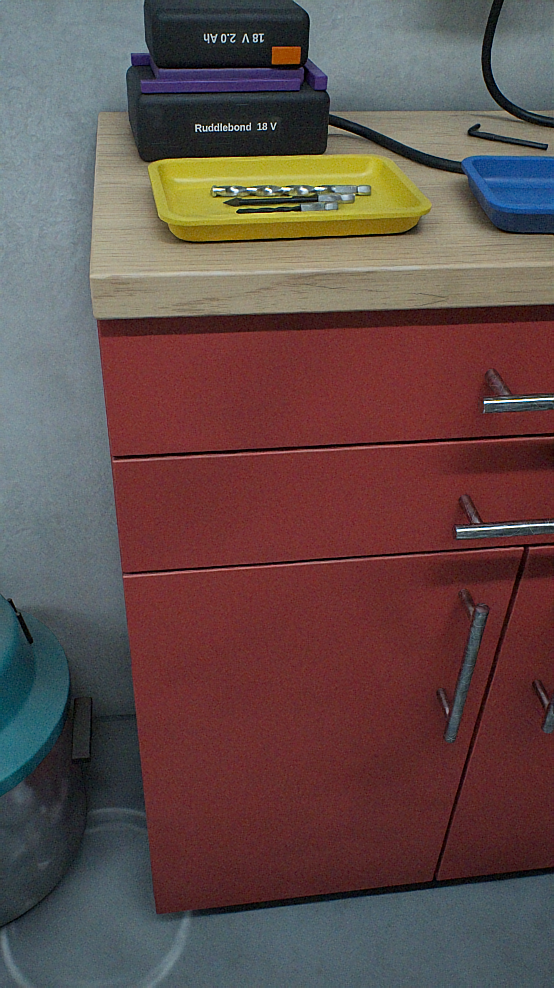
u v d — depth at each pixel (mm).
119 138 725
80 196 842
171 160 622
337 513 668
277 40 653
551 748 906
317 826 936
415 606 745
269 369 582
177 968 1036
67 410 984
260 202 600
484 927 1087
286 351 576
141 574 681
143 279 521
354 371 593
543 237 585
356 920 1088
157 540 660
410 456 644
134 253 542
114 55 772
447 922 1090
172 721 794
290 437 619
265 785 876
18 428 990
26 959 1039
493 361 603
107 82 784
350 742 852
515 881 1135
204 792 869
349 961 1049
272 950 1056
